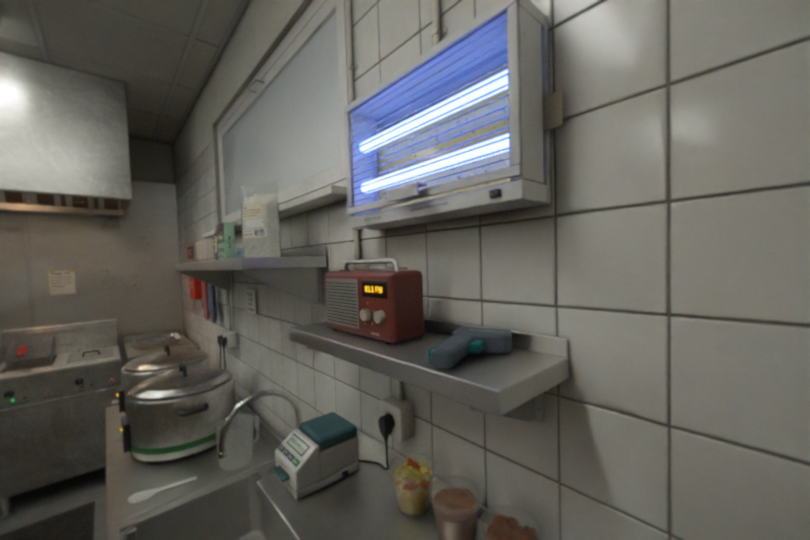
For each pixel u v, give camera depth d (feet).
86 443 7.761
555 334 1.868
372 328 2.302
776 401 1.257
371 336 2.323
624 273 1.604
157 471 4.519
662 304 1.500
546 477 1.954
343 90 3.502
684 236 1.433
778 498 1.266
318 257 3.602
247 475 4.370
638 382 1.584
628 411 1.620
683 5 1.399
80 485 8.064
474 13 2.162
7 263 8.541
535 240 1.926
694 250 1.411
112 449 5.114
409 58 2.614
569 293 1.799
